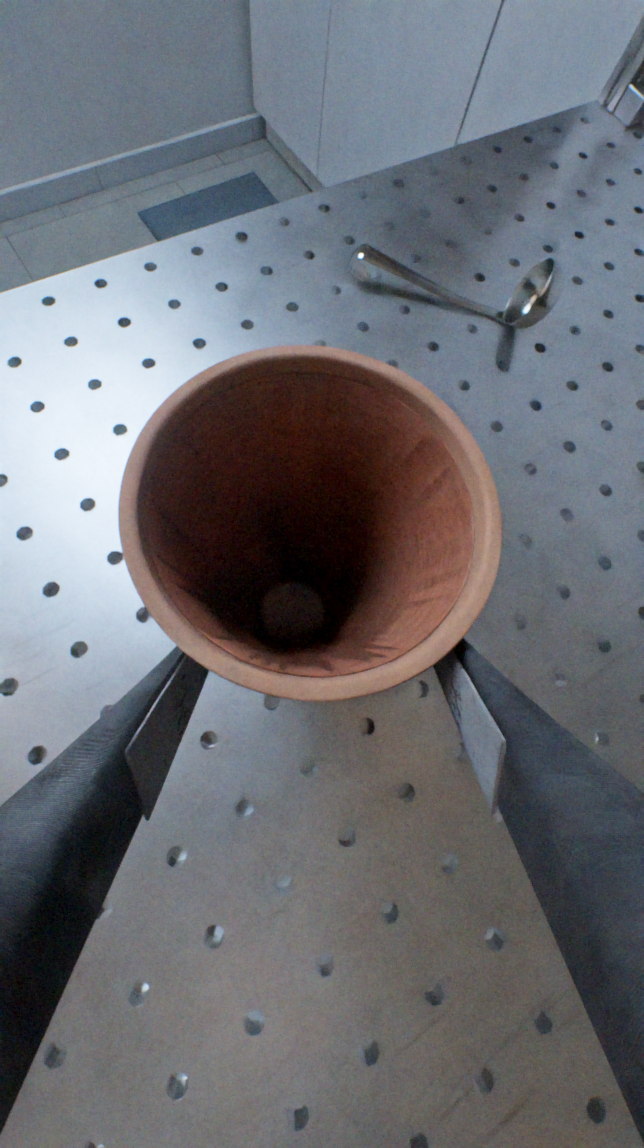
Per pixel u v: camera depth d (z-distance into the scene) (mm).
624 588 339
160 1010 237
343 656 152
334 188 442
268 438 159
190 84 1282
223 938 250
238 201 1404
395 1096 236
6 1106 55
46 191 1292
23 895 62
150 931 247
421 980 252
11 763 265
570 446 380
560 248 447
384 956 254
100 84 1173
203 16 1176
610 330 420
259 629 264
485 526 121
